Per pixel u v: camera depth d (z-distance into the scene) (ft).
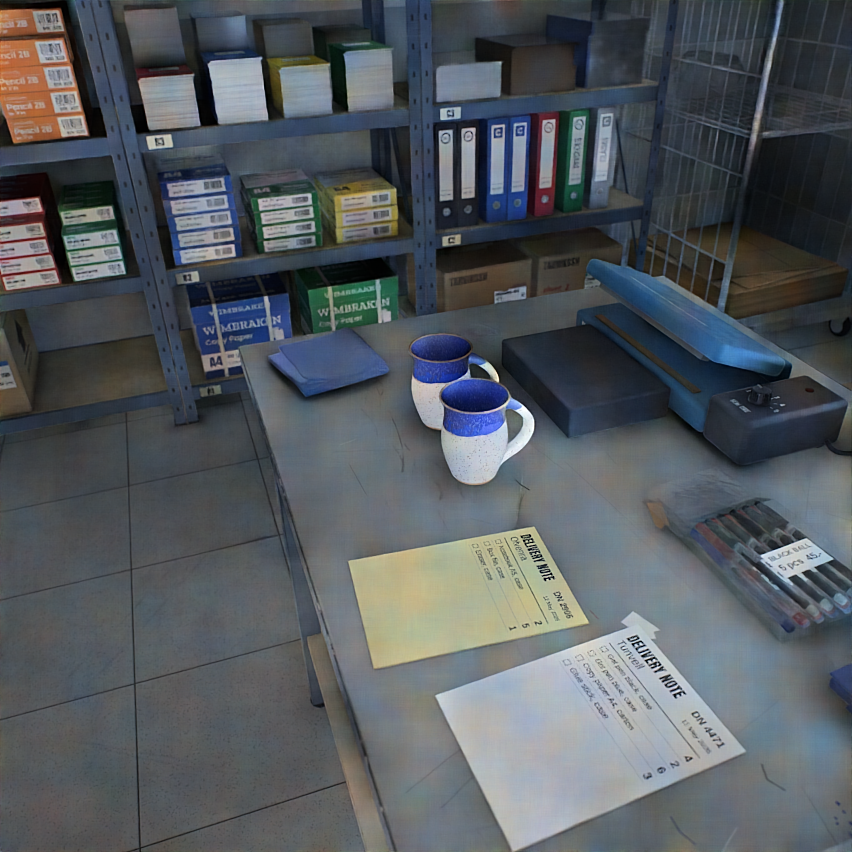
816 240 10.745
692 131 10.885
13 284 7.571
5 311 8.085
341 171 9.068
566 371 3.518
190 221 7.878
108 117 7.010
